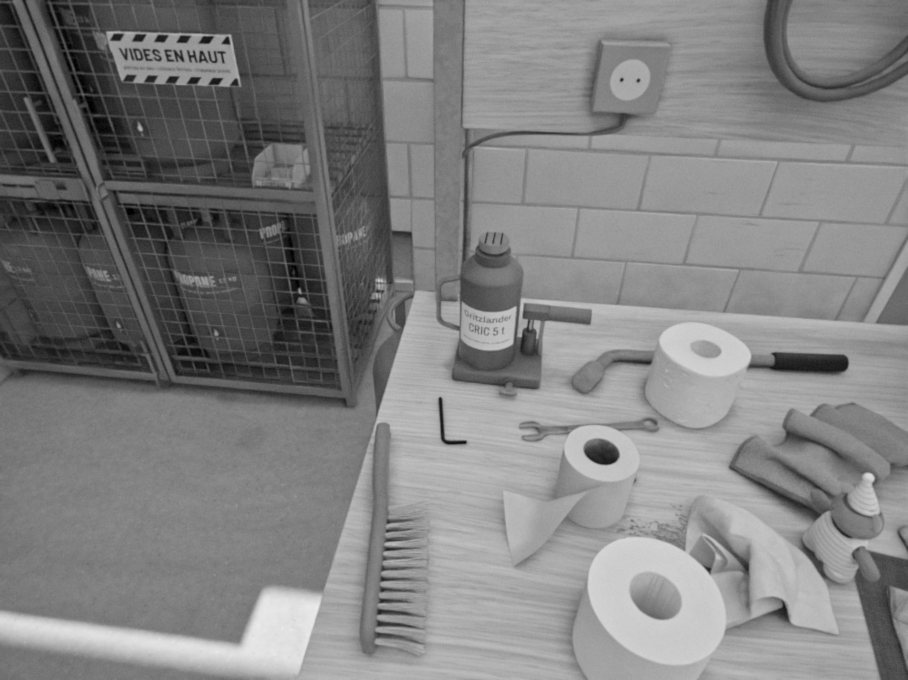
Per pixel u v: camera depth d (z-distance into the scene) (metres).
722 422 0.790
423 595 0.572
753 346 0.923
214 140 1.481
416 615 0.578
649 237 2.319
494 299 0.766
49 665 1.354
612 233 2.328
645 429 0.778
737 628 0.569
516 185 2.258
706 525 0.638
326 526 1.652
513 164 2.209
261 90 2.161
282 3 1.974
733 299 2.440
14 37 1.654
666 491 0.699
